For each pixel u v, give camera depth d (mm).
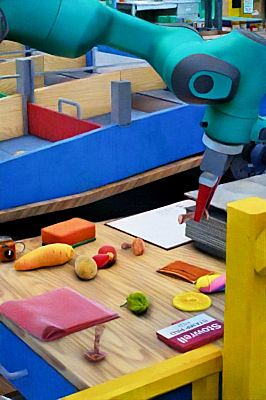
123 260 1654
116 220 1892
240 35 1218
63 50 1133
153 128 2057
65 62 3154
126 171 2034
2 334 1439
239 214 736
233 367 777
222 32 5806
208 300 1438
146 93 2781
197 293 1468
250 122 1267
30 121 2450
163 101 2639
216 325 1325
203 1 6310
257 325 755
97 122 2531
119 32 1257
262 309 754
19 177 1856
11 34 1103
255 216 723
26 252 1704
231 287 762
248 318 749
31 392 1366
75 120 2206
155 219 1894
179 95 1217
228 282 765
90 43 1147
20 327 1359
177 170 2108
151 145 2064
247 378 765
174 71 1203
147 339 1310
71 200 1931
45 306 1421
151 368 777
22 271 1601
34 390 1353
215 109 1266
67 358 1250
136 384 751
